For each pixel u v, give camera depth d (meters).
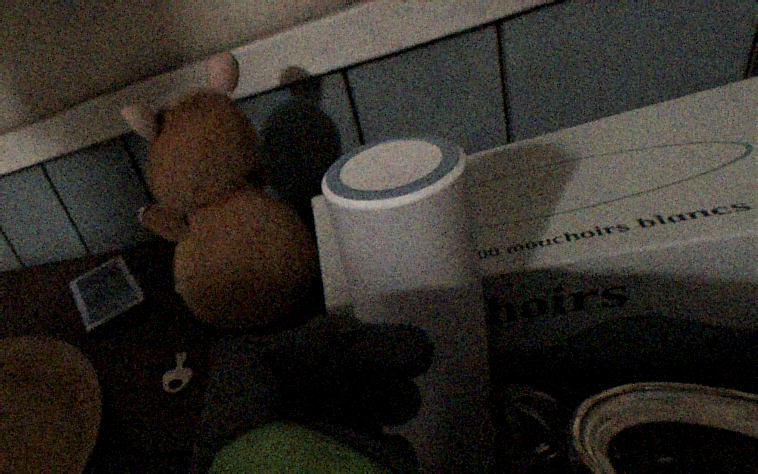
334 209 0.182
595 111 0.333
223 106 0.326
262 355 0.120
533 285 0.221
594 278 0.211
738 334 0.209
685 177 0.217
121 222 0.567
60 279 0.586
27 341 0.461
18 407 0.427
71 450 0.361
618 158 0.241
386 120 0.393
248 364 0.115
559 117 0.342
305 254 0.354
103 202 0.560
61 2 0.453
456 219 0.162
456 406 0.199
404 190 0.161
